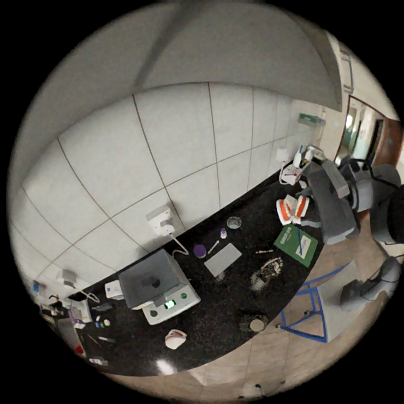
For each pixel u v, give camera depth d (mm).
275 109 431
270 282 377
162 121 239
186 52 59
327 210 173
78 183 176
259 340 572
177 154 316
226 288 390
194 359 173
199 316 316
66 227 181
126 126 196
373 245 694
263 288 366
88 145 158
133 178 274
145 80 112
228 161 451
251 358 420
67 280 181
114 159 217
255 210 647
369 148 993
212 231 586
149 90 175
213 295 375
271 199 690
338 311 186
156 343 215
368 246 755
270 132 505
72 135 118
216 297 368
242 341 224
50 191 117
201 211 521
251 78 187
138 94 167
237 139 413
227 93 279
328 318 192
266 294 346
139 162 263
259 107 376
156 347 200
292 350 351
